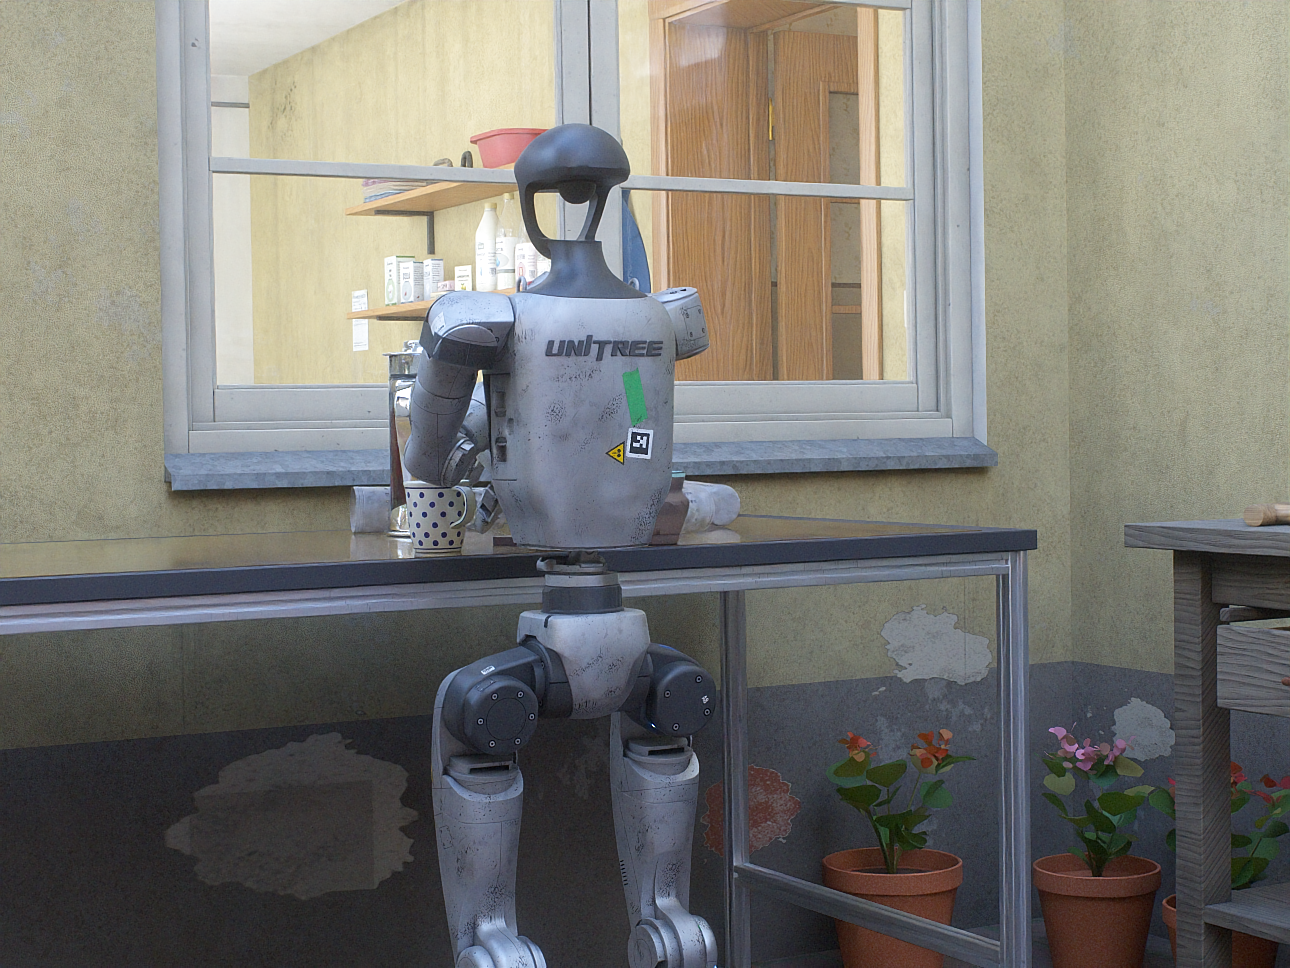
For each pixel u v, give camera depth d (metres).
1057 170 4.244
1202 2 3.903
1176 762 3.198
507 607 3.701
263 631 3.497
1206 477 3.929
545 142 2.454
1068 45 4.235
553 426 2.411
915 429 4.143
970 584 4.159
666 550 2.782
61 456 3.341
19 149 3.303
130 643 3.395
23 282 3.309
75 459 3.351
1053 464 4.250
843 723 4.027
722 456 3.874
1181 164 3.964
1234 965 3.506
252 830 3.493
